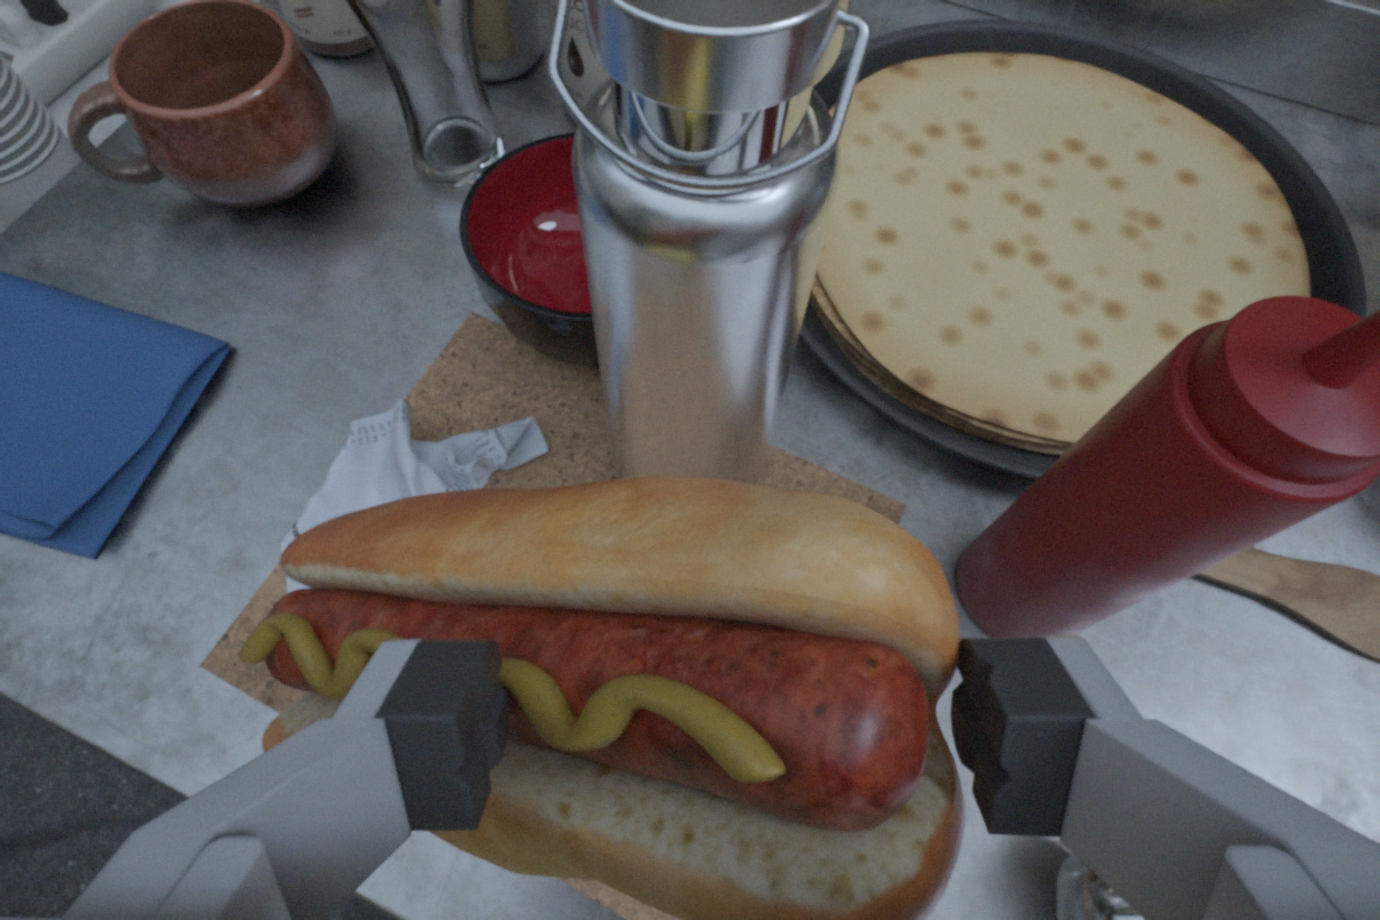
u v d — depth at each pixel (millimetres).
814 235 204
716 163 180
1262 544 354
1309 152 466
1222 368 186
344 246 421
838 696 81
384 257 418
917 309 384
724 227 186
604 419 371
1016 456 367
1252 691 324
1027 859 295
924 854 85
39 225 424
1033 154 433
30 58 637
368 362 388
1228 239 408
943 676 99
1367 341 169
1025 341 376
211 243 420
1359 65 456
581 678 104
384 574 136
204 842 71
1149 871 80
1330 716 320
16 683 317
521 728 115
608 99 199
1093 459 233
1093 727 82
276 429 371
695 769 90
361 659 133
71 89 672
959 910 287
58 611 330
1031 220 411
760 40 148
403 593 137
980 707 95
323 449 366
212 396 378
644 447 295
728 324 217
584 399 376
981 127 442
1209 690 324
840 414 380
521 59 472
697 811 97
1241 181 427
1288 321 190
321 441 368
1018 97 454
